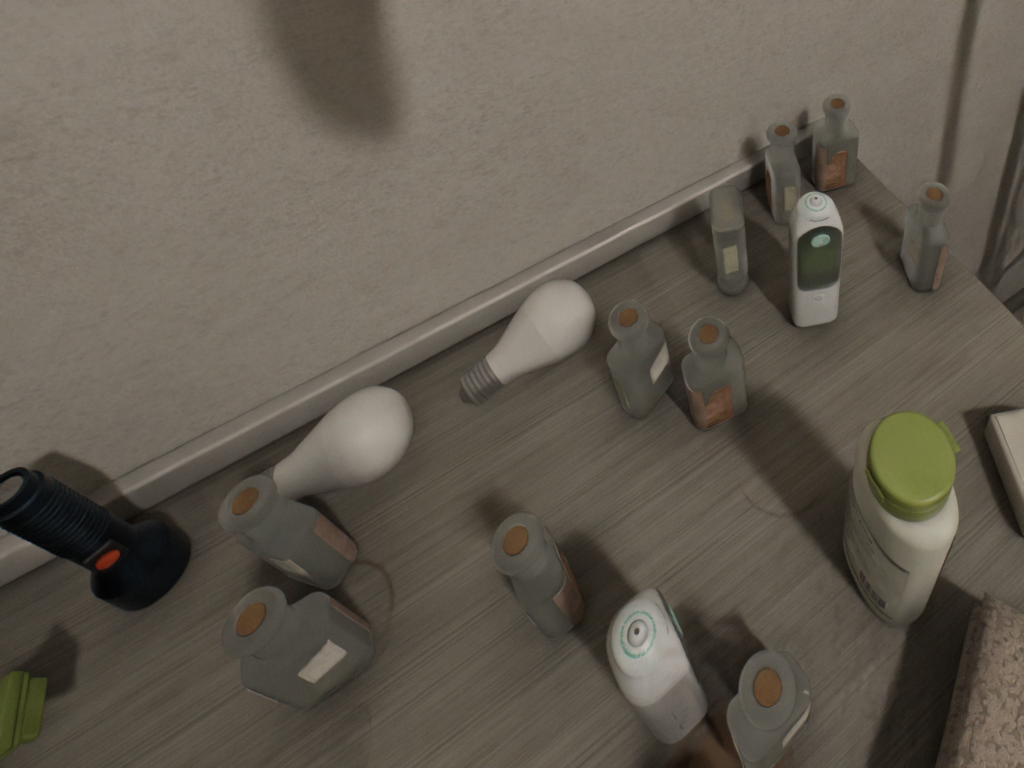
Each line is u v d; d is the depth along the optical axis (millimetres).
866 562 386
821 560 439
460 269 539
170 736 383
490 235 539
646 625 304
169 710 391
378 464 457
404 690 395
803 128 697
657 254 619
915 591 366
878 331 557
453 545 450
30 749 380
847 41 671
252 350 471
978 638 364
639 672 295
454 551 447
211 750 378
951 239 1090
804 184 677
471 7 433
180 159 382
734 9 563
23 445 414
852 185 675
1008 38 854
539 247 576
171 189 387
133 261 395
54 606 429
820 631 411
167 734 383
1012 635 358
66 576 441
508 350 514
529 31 465
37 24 317
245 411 493
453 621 419
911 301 577
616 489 473
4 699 336
